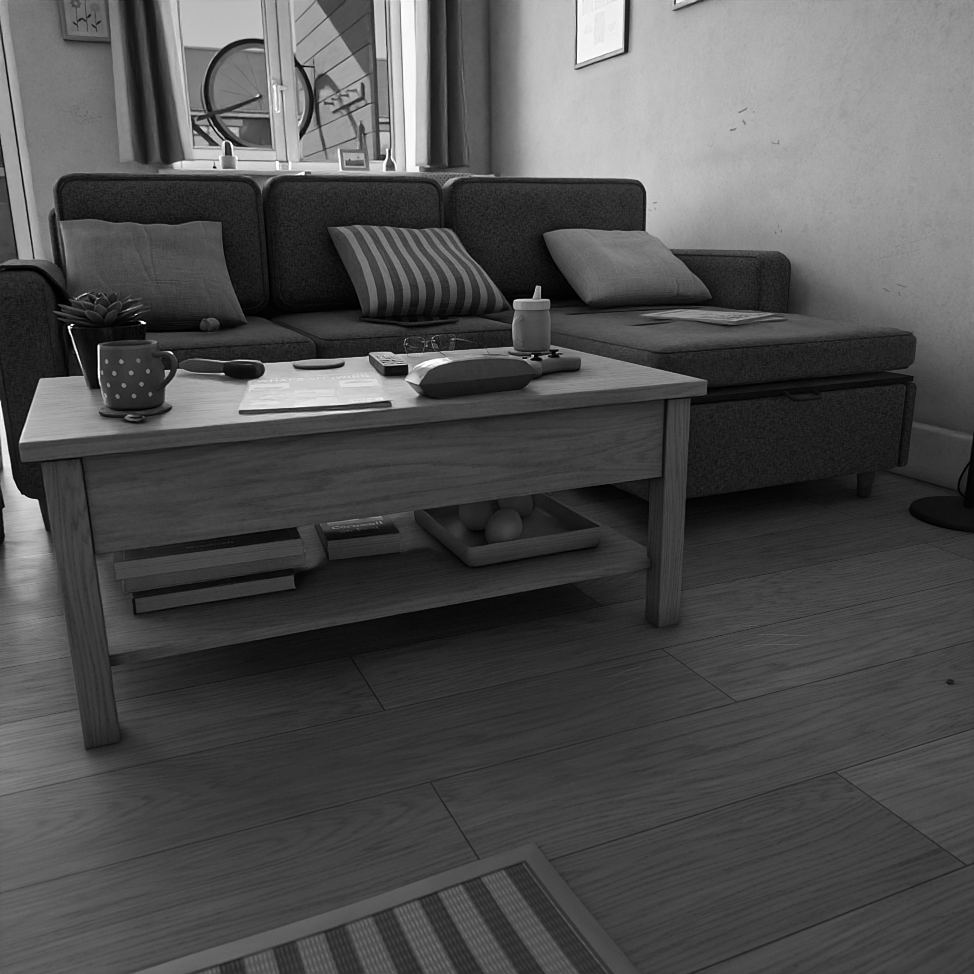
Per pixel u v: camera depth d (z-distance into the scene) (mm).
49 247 4022
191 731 1248
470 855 991
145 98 3895
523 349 1763
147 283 2250
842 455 2139
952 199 2250
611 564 1521
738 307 2764
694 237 3221
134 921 902
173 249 2363
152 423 1170
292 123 4490
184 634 1277
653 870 964
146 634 1279
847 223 2569
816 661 1423
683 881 947
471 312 2569
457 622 1585
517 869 961
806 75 2644
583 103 3806
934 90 2260
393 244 2585
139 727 1260
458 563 1536
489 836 1022
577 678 1380
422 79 4331
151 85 3852
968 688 1333
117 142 4027
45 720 1282
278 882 954
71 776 1148
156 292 2245
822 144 2619
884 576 1765
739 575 1781
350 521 1653
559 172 4065
